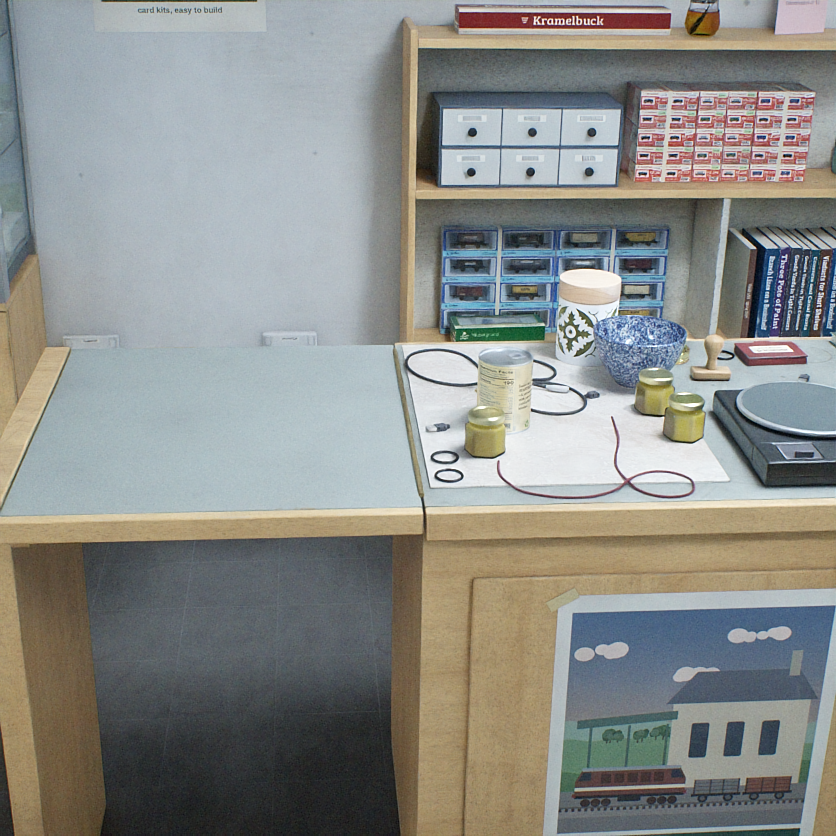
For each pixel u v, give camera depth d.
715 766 2.008
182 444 1.951
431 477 1.857
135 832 2.545
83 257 3.548
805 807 2.053
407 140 3.295
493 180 3.325
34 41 3.323
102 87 3.380
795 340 2.404
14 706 1.926
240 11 3.333
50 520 1.731
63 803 2.170
